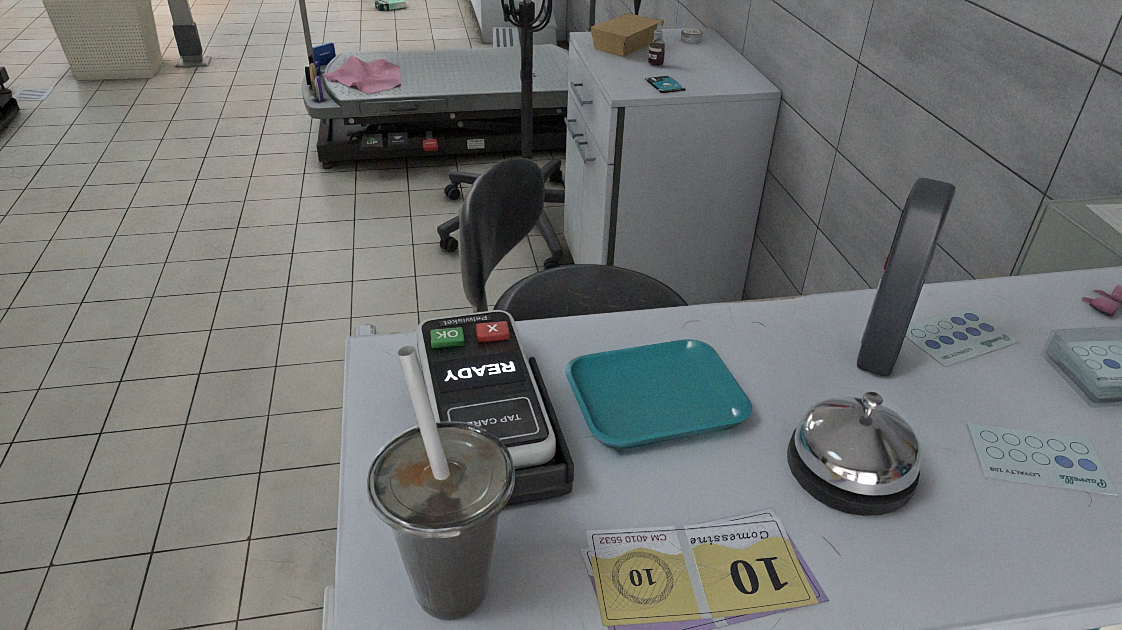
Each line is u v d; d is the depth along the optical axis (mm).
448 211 3072
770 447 585
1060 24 1193
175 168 3301
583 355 639
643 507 538
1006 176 1325
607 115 2058
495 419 538
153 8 5021
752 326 702
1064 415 621
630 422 597
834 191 1867
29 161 3316
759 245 2304
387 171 3328
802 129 1992
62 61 4241
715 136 2114
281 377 2284
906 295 602
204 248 2819
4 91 3863
